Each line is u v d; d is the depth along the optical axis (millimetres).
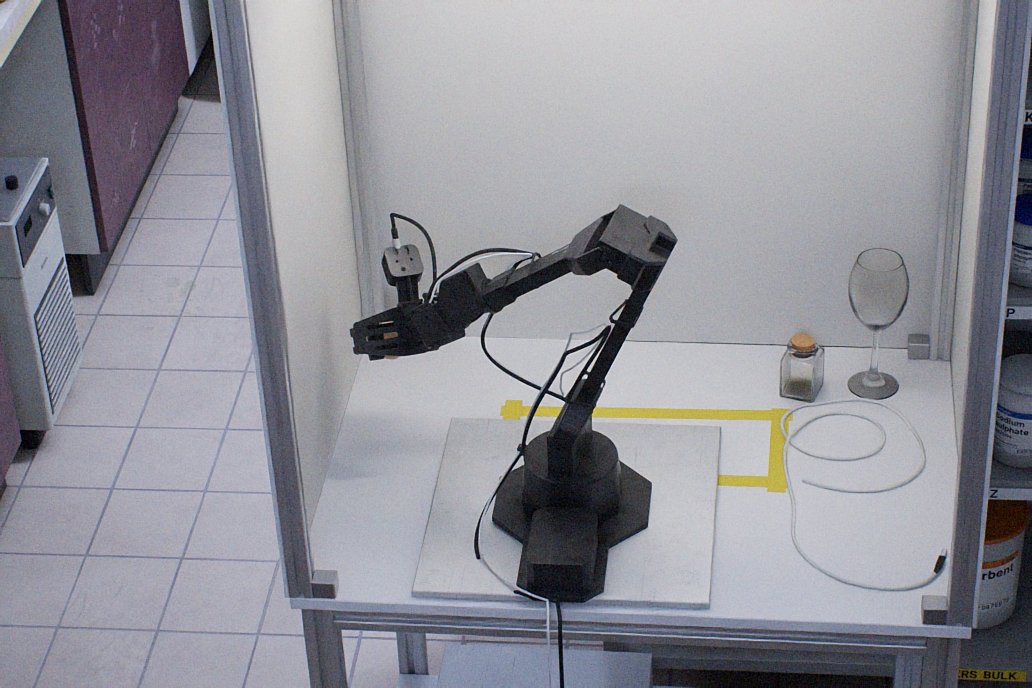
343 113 3172
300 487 2817
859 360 3296
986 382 2606
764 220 3224
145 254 5290
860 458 3100
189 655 4126
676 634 2888
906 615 2834
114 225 5125
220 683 4061
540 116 3172
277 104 2768
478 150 3214
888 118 3113
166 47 5548
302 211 2927
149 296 5137
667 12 3062
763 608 2856
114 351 4959
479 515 3018
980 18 2942
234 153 2552
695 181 3202
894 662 3619
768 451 3125
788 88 3104
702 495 3033
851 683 3990
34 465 4627
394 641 4133
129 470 4598
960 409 3077
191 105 5895
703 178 3198
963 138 3083
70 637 4182
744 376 3276
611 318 2811
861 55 3065
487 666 3500
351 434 3201
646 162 3194
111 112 5085
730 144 3163
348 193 3230
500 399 3255
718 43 3079
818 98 3108
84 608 4248
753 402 3222
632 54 3103
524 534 2966
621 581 2894
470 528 2996
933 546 2942
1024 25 2357
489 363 3332
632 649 3879
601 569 2901
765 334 3331
